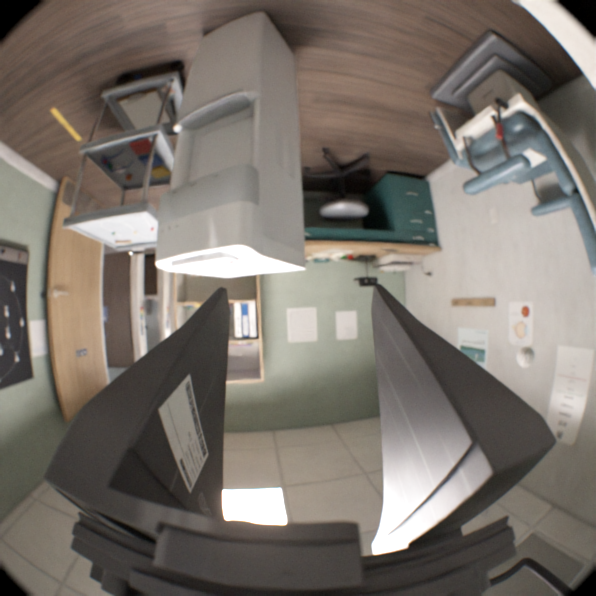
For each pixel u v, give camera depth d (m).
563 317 0.941
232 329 2.513
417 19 0.525
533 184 0.960
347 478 1.663
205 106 0.593
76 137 1.051
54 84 0.516
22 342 1.134
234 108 0.624
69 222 0.702
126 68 0.694
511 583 0.310
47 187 1.346
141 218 0.868
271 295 2.587
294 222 0.783
